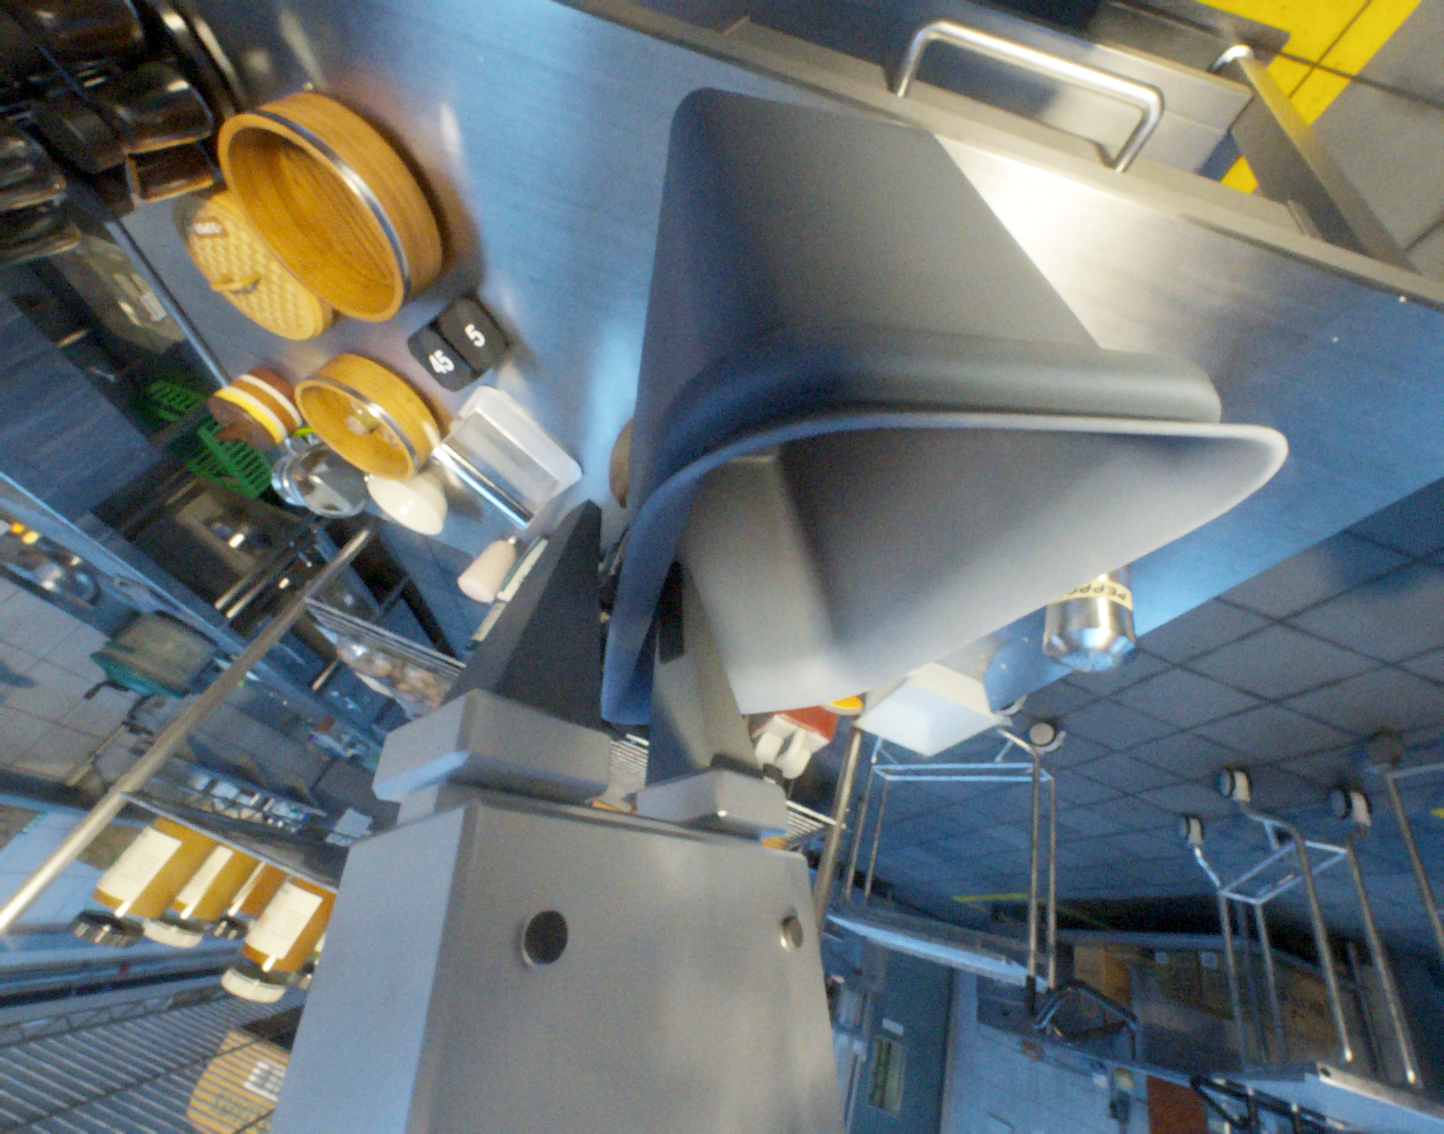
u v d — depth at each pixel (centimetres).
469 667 10.6
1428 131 74.4
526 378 58.3
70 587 195.7
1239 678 165.2
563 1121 6.5
